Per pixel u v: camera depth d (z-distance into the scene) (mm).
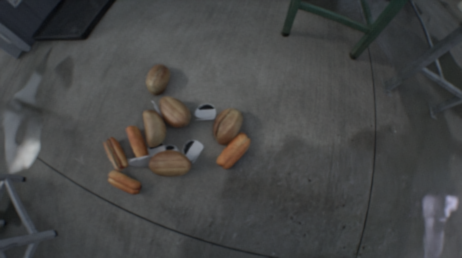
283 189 638
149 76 699
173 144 699
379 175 626
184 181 660
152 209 634
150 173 671
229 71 777
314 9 623
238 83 759
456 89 477
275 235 594
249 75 768
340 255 550
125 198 646
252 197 636
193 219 621
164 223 619
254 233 600
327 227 588
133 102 757
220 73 776
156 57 817
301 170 654
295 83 752
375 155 651
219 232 606
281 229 598
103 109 756
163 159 602
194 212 628
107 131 725
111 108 755
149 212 631
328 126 695
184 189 652
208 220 619
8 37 759
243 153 654
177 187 655
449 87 487
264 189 642
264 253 577
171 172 607
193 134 707
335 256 551
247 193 641
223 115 646
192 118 725
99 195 650
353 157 655
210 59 798
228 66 784
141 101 756
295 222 602
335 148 669
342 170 644
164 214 628
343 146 670
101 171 678
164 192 651
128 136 657
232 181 654
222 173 663
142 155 638
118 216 627
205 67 787
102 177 671
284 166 661
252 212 621
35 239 464
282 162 665
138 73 798
